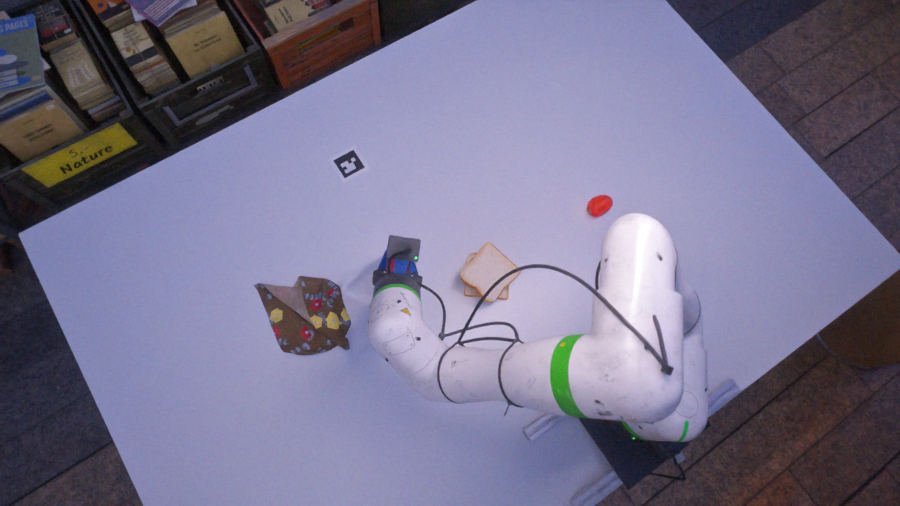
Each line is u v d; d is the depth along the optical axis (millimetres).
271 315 1358
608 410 758
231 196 1452
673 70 1635
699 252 1461
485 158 1519
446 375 1002
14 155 1879
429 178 1493
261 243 1416
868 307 2050
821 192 1531
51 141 1836
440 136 1533
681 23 1689
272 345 1338
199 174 1467
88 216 1418
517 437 1298
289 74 2047
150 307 1354
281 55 1940
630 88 1609
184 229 1419
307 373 1322
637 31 1673
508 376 888
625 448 1266
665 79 1624
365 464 1265
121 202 1434
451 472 1268
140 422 1272
